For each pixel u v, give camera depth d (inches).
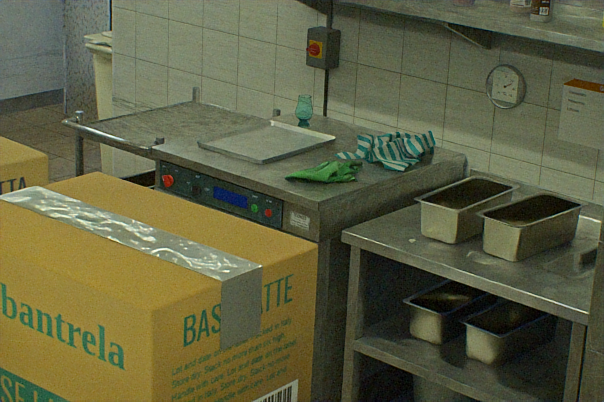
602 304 132.07
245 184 164.25
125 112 225.00
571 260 152.57
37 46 332.30
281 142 178.74
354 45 188.20
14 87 330.08
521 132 172.55
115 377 40.26
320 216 157.81
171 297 39.34
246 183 164.10
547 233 153.55
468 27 167.19
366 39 186.51
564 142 168.55
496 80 172.78
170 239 43.89
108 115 252.07
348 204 161.40
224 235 44.58
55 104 341.05
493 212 154.28
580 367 141.47
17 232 43.95
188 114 200.02
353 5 186.76
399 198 169.37
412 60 181.89
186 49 211.58
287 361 44.44
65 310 41.11
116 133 188.41
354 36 187.85
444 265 149.52
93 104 313.16
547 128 169.79
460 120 178.65
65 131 317.75
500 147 175.25
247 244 43.87
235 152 173.29
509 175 175.25
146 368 39.22
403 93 184.16
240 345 42.19
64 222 44.99
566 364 158.92
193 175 170.84
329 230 159.80
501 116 174.10
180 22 211.17
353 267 160.19
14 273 42.40
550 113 169.01
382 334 164.73
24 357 43.07
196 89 206.25
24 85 332.26
